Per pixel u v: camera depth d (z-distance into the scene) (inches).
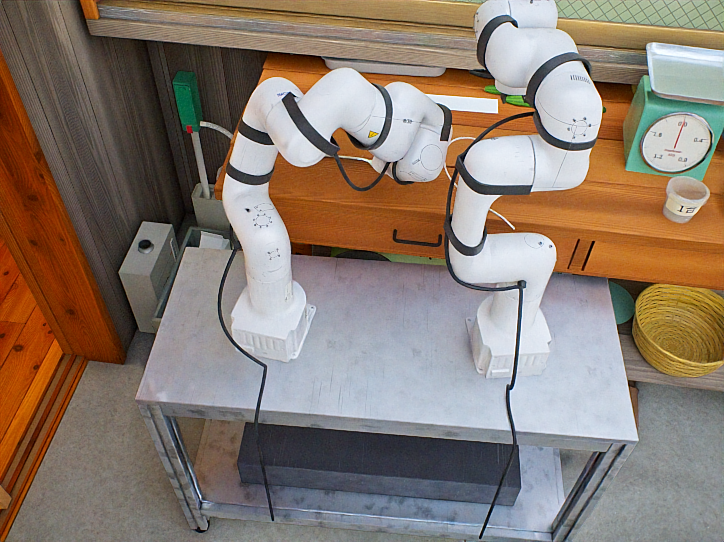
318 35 59.99
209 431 68.28
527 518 63.15
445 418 48.63
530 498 64.37
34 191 60.27
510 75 39.43
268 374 50.73
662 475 72.31
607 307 55.25
